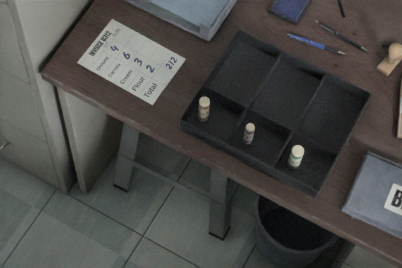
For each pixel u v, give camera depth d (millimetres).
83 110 2098
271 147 1758
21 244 2422
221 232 2410
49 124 2072
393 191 1697
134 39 1866
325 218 1696
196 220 2477
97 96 1800
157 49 1857
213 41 1875
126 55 1847
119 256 2418
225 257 2430
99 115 2238
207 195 2515
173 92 1812
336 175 1740
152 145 2582
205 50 1864
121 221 2466
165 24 1890
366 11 1929
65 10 1826
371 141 1779
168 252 2429
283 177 1700
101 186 2513
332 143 1769
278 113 1796
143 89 1810
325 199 1715
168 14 1898
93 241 2435
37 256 2408
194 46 1867
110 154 2522
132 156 2295
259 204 2332
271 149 1756
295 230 2472
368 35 1900
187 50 1862
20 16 1642
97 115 2222
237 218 2486
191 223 2472
